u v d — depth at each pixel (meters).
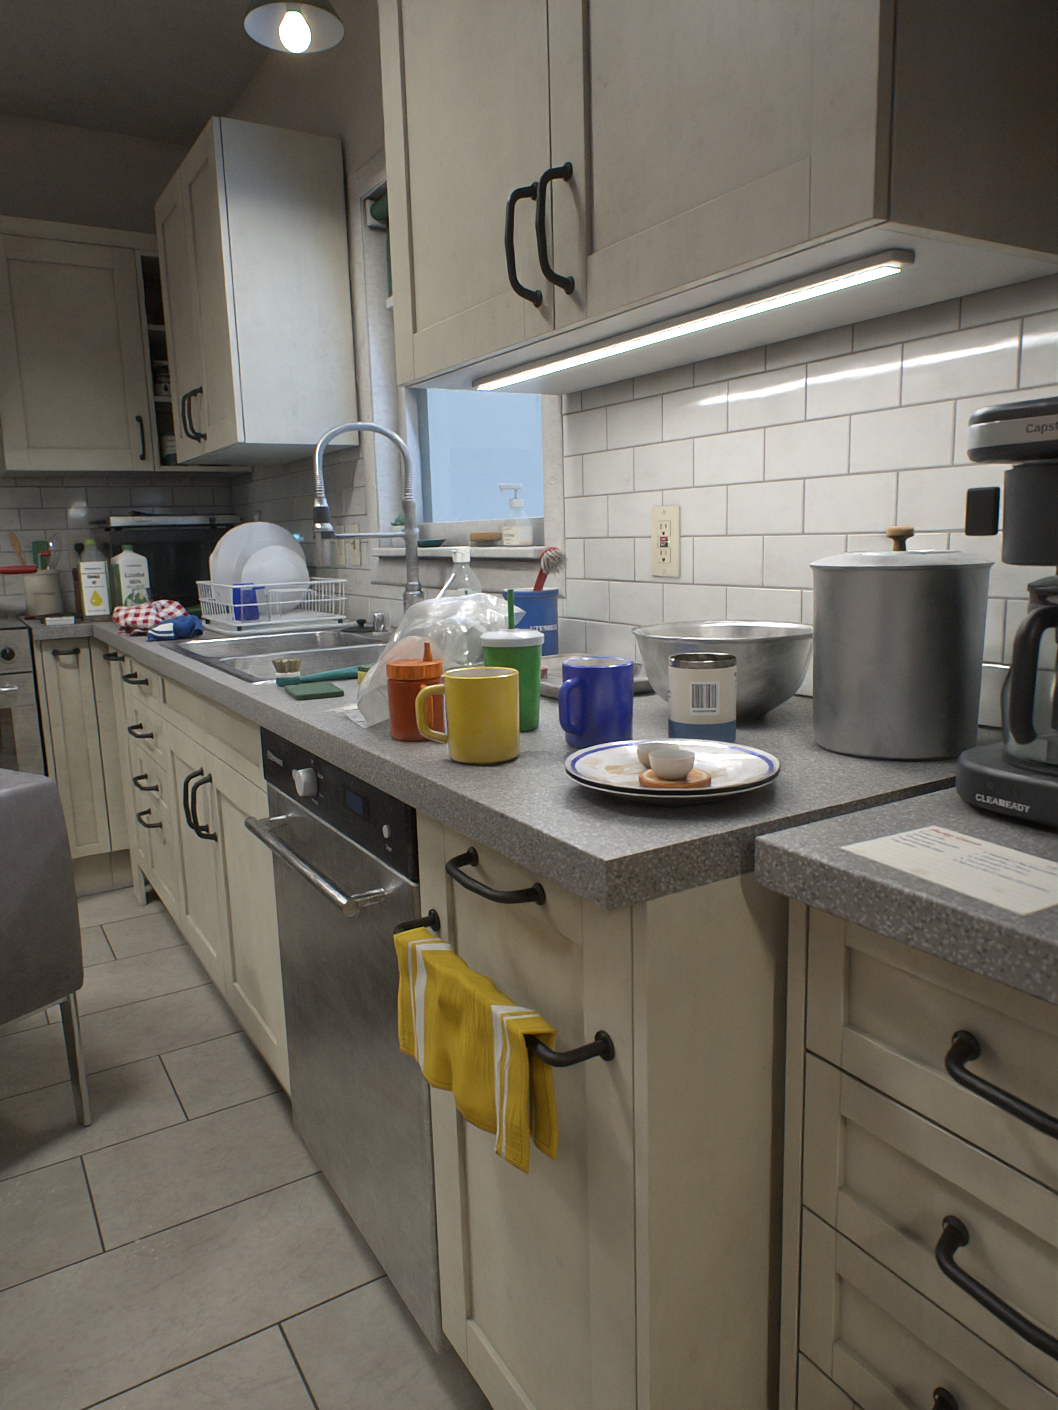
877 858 0.704
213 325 2.569
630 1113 0.802
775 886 0.750
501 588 2.070
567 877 0.768
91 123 3.365
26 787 1.778
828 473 1.292
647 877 0.742
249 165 2.397
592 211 1.132
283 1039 1.752
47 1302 1.496
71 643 3.053
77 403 3.208
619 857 0.725
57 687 3.049
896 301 1.106
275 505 3.358
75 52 2.877
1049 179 0.910
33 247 3.078
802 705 1.309
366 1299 1.483
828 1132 0.787
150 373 3.303
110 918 3.026
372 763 1.104
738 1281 0.862
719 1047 0.809
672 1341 0.828
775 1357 0.904
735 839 0.786
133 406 3.290
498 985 1.002
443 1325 1.228
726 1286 0.855
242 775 1.797
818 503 1.313
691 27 0.963
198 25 2.748
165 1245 1.610
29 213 3.348
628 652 1.717
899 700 0.975
